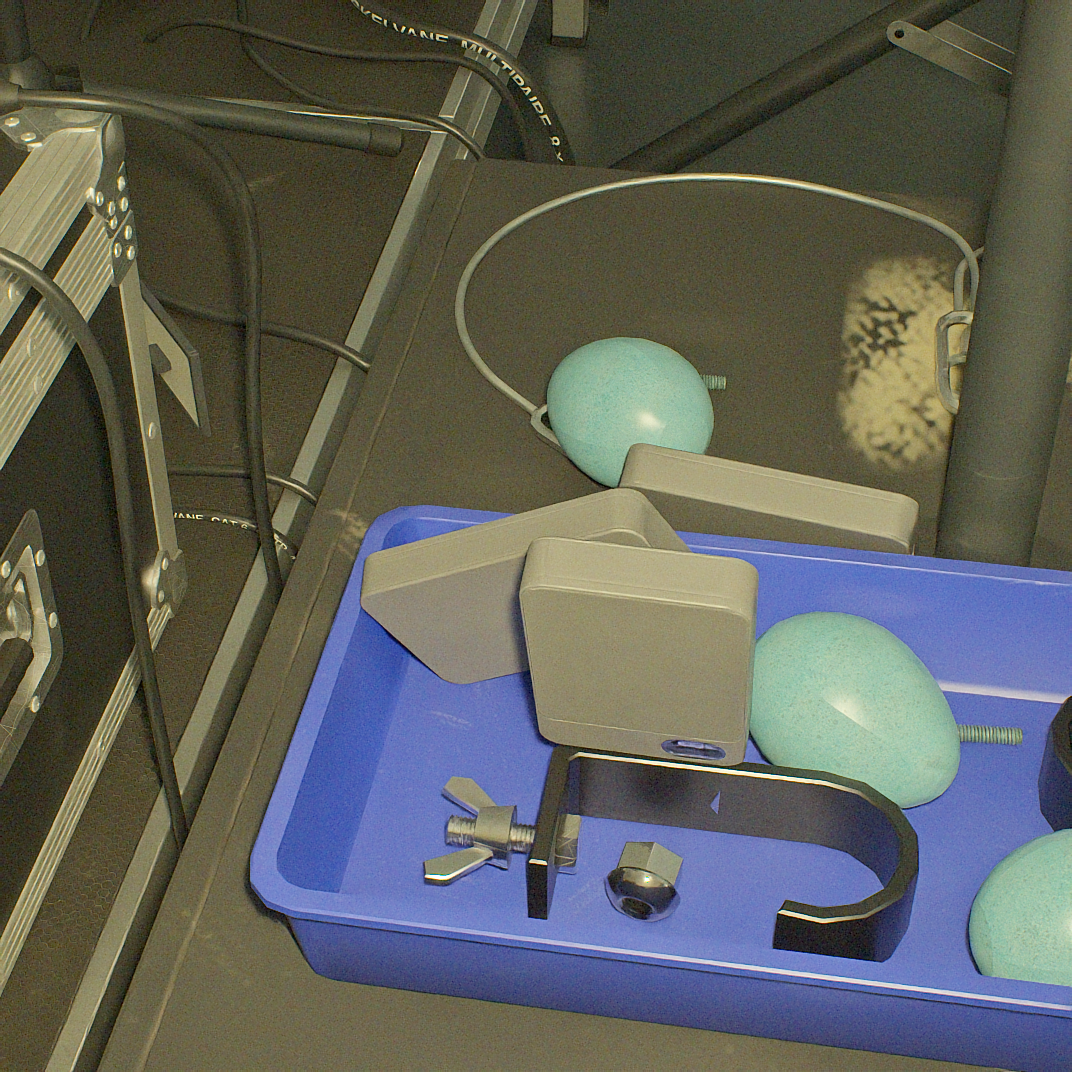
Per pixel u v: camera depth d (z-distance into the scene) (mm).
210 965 645
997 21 2536
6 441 839
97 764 996
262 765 711
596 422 782
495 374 890
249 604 1107
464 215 991
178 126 848
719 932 651
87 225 910
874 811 653
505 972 616
